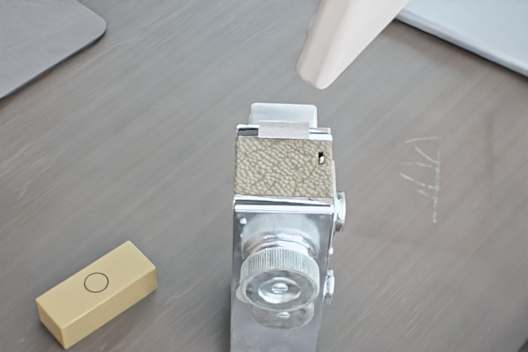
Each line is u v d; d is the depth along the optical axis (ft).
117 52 2.166
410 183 1.938
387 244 1.836
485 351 1.689
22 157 1.953
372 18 1.708
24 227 1.837
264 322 1.567
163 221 1.857
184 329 1.701
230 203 1.891
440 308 1.745
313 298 1.442
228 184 1.922
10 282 1.754
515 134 2.036
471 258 1.821
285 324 1.570
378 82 2.127
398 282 1.780
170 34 2.211
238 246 1.436
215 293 1.752
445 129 2.039
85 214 1.862
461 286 1.778
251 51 2.181
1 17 2.212
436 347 1.692
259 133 1.461
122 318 1.712
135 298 1.721
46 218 1.853
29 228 1.836
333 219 1.388
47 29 2.190
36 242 1.815
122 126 2.017
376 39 2.221
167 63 2.147
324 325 1.715
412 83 2.128
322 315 1.728
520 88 2.128
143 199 1.891
